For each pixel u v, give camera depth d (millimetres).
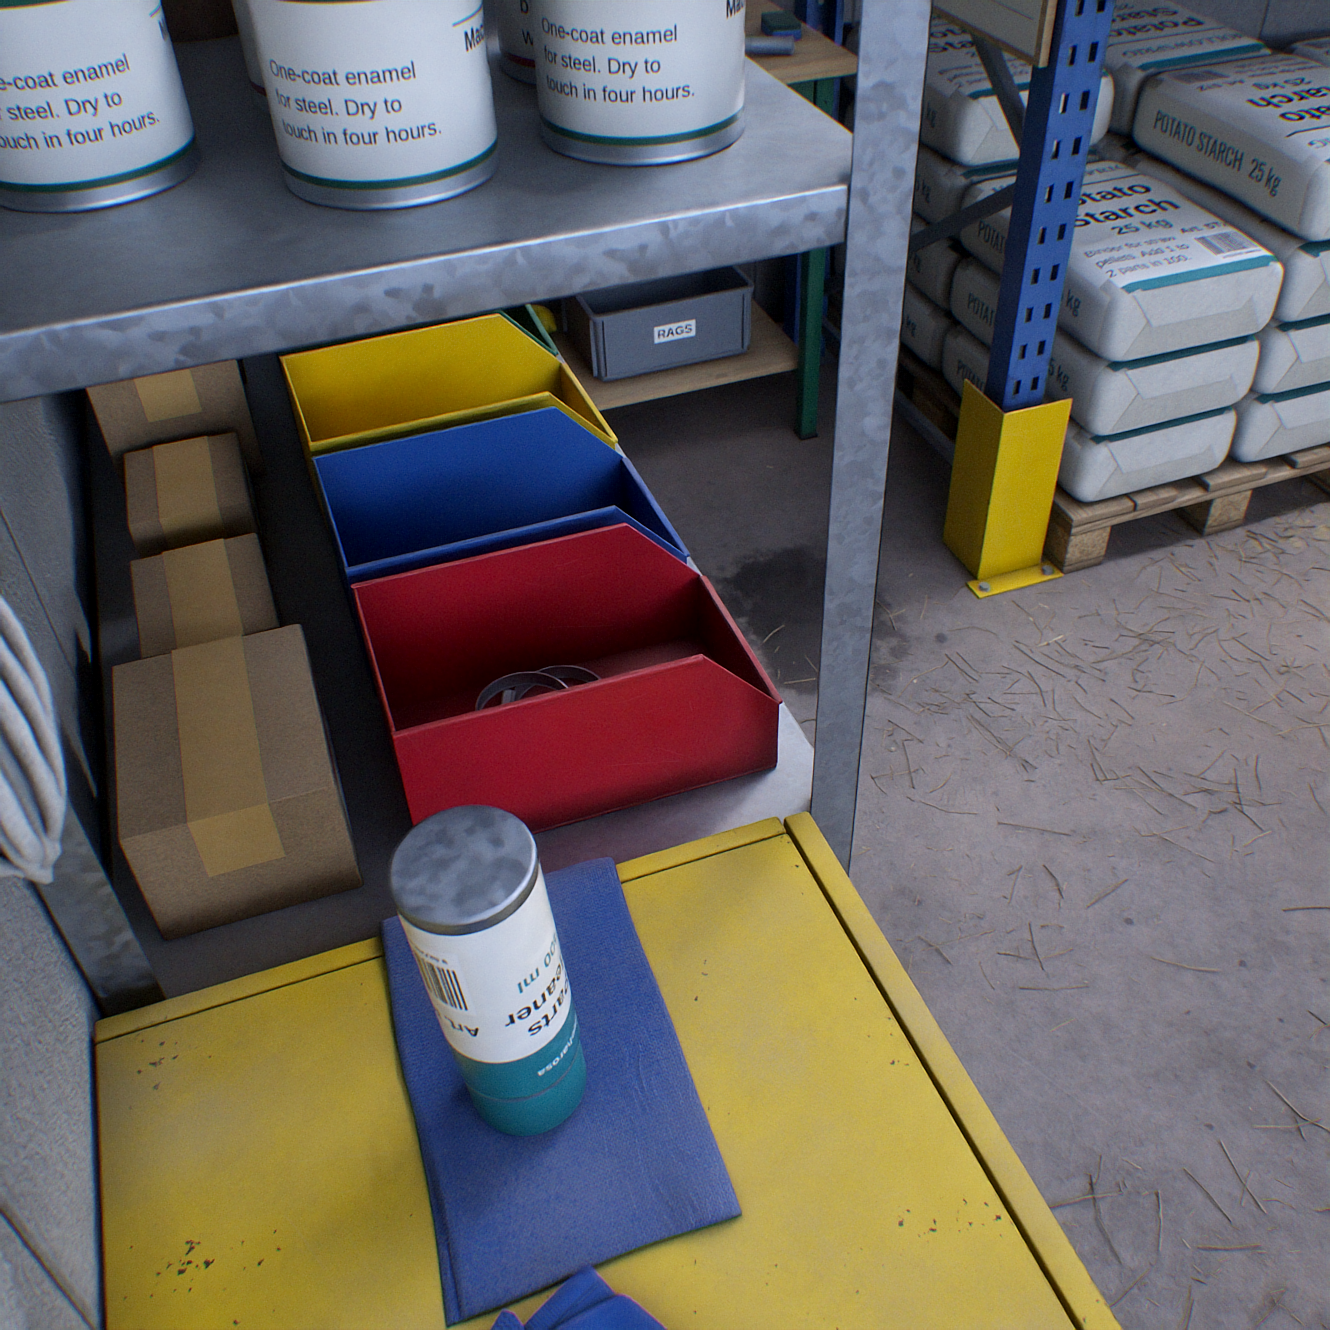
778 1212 654
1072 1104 1828
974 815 2236
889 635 2599
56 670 921
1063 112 2154
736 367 3052
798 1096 701
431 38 566
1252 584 2685
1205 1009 1936
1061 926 2049
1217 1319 1607
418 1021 741
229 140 680
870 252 638
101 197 612
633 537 968
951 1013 1944
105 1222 661
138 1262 645
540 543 946
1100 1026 1920
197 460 1147
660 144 628
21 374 536
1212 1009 1935
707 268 617
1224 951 2012
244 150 668
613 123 622
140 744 837
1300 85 2610
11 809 413
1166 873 2129
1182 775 2291
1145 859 2152
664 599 1017
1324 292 2513
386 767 955
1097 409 2503
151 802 798
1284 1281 1638
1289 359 2596
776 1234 646
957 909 2088
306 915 855
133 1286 636
